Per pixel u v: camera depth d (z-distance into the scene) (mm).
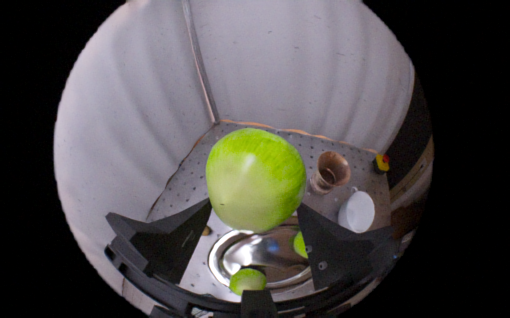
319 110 388
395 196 422
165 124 372
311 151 427
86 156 103
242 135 73
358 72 201
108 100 147
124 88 181
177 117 416
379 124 262
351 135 386
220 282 165
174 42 262
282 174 59
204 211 80
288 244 234
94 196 117
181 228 53
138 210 284
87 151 106
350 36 125
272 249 233
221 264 213
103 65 78
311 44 232
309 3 102
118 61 119
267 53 315
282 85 382
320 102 364
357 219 205
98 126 134
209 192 75
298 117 470
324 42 198
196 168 451
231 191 58
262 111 523
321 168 308
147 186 327
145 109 281
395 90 118
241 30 273
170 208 343
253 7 182
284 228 265
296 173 64
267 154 62
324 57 239
